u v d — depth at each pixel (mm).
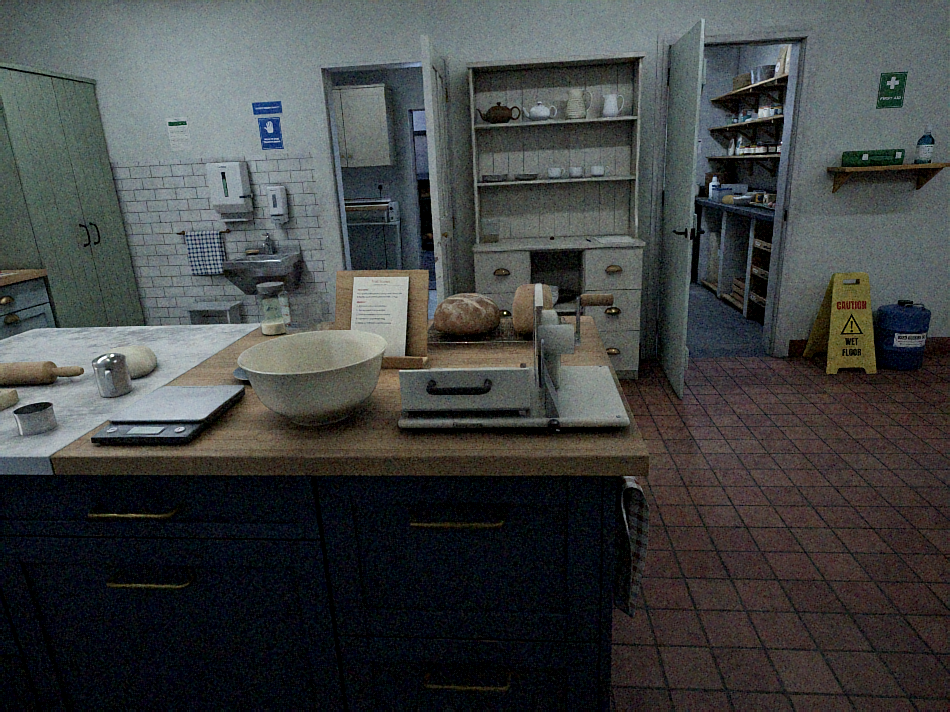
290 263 4056
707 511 2406
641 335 4209
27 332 2023
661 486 2604
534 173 3759
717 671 1662
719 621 1839
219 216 4219
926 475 2590
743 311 5224
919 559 2070
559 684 1192
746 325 4945
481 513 1091
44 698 1318
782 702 1560
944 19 3494
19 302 3394
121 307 4232
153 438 1109
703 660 1701
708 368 4002
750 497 2489
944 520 2276
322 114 3954
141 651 1262
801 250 3946
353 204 7100
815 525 2284
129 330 1983
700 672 1662
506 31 3713
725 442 2971
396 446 1065
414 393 1084
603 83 3722
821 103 3680
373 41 3796
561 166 3889
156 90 4001
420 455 1029
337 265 4250
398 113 6939
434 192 3253
